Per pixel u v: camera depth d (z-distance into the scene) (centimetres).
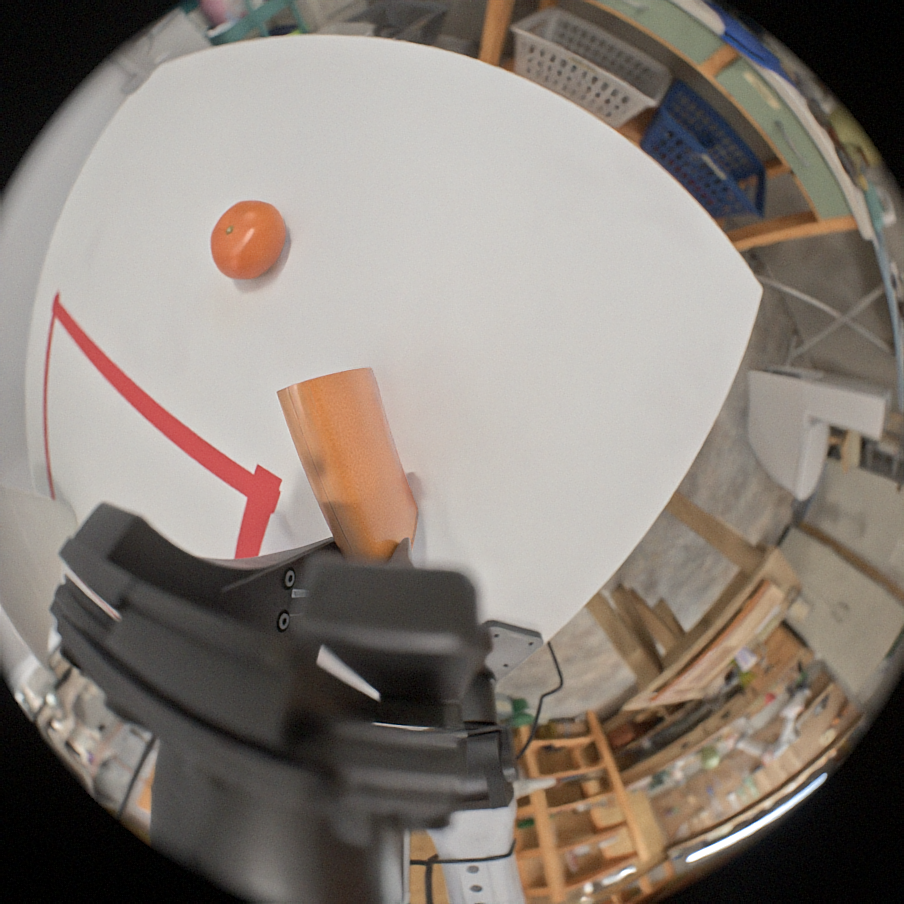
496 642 22.6
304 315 16.3
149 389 16.5
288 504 19.4
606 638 146.7
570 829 73.5
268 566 7.2
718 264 15.9
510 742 15.3
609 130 13.1
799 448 76.8
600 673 159.7
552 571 21.9
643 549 128.5
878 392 30.8
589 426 18.9
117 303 14.1
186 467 18.4
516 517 20.4
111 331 14.7
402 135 13.3
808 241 51.5
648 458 19.8
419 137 13.5
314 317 16.4
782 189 43.7
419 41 53.1
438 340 17.2
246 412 17.6
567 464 19.5
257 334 16.4
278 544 20.3
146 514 19.4
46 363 13.5
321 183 14.0
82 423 16.4
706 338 17.6
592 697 171.6
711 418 19.3
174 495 18.9
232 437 18.0
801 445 75.9
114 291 13.7
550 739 157.1
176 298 15.0
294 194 14.0
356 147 13.4
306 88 11.0
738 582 63.7
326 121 12.4
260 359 16.8
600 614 103.4
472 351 17.4
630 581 133.9
